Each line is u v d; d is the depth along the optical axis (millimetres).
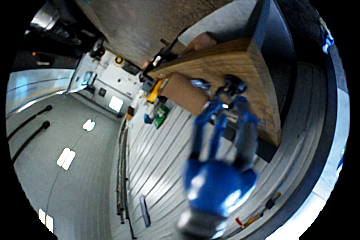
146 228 829
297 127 354
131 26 1787
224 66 178
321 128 184
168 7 894
